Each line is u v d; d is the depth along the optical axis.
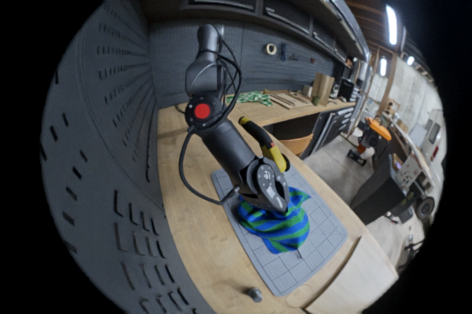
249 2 0.417
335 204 0.331
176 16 0.390
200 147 0.512
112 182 0.107
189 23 0.498
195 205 0.323
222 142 0.195
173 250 0.192
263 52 0.928
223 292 0.145
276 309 0.099
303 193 0.342
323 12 0.463
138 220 0.135
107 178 0.097
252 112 0.795
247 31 0.726
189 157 0.464
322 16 0.548
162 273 0.091
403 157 0.727
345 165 1.773
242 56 0.874
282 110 0.867
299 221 0.238
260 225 0.259
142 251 0.090
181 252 0.213
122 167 0.150
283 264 0.205
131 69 0.233
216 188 0.371
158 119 0.686
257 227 0.258
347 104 1.534
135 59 0.259
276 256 0.224
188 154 0.476
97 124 0.090
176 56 0.628
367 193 0.840
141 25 0.226
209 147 0.205
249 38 0.779
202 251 0.226
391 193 0.503
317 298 0.096
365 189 0.972
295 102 1.002
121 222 0.089
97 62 0.060
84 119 0.059
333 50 1.049
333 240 0.234
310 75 1.430
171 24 0.440
